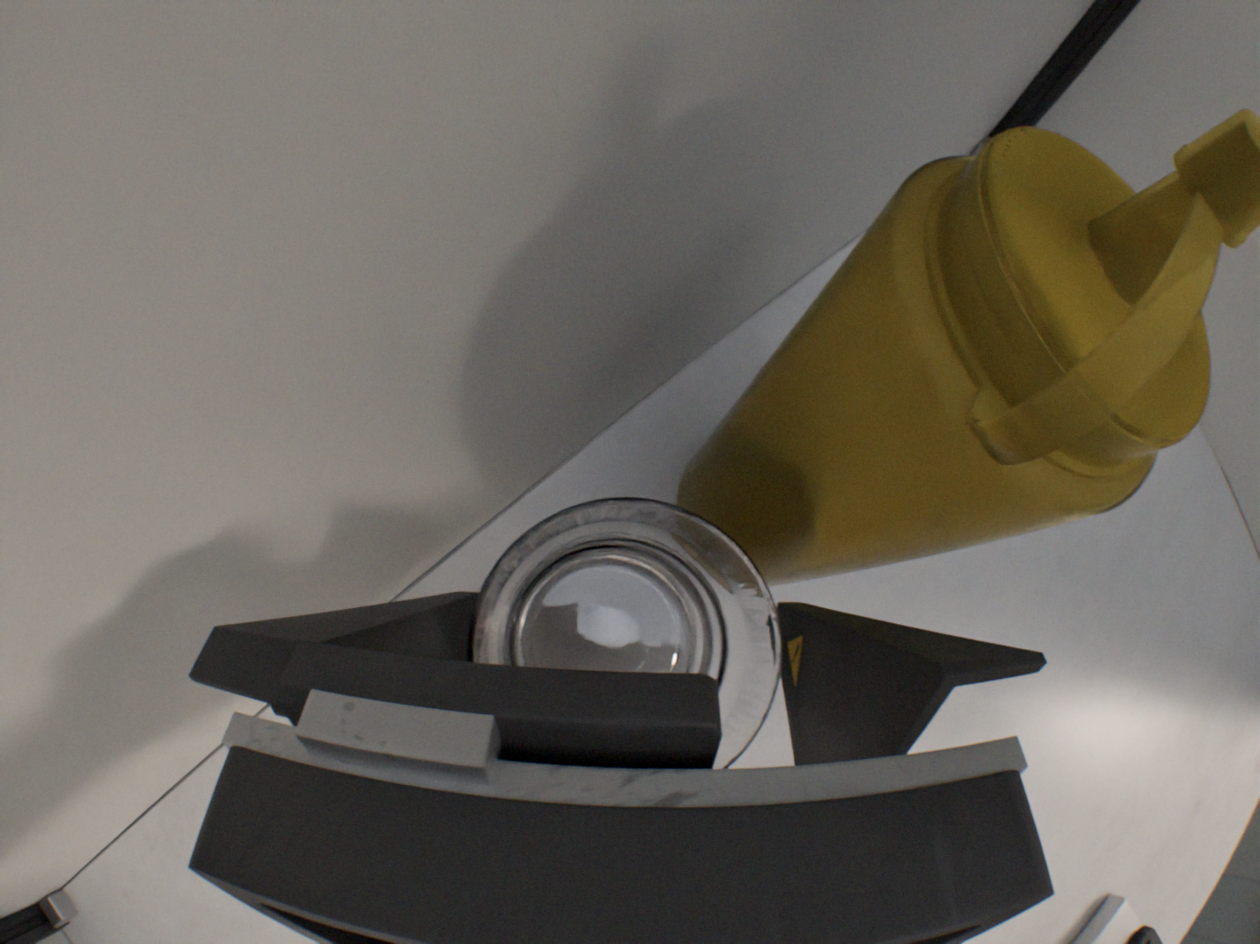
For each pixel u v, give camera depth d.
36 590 0.056
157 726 0.133
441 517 0.196
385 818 0.053
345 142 0.052
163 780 0.179
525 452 0.207
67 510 0.054
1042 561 0.278
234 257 0.053
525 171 0.080
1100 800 0.245
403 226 0.071
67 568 0.060
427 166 0.065
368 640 0.089
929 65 0.147
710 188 0.130
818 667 0.124
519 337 0.128
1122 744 0.256
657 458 0.267
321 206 0.057
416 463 0.142
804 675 0.134
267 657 0.068
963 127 0.260
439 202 0.073
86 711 0.090
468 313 0.103
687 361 0.275
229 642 0.069
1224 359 0.278
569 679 0.065
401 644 0.103
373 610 0.110
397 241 0.073
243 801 0.051
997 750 0.060
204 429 0.070
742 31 0.081
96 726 0.098
